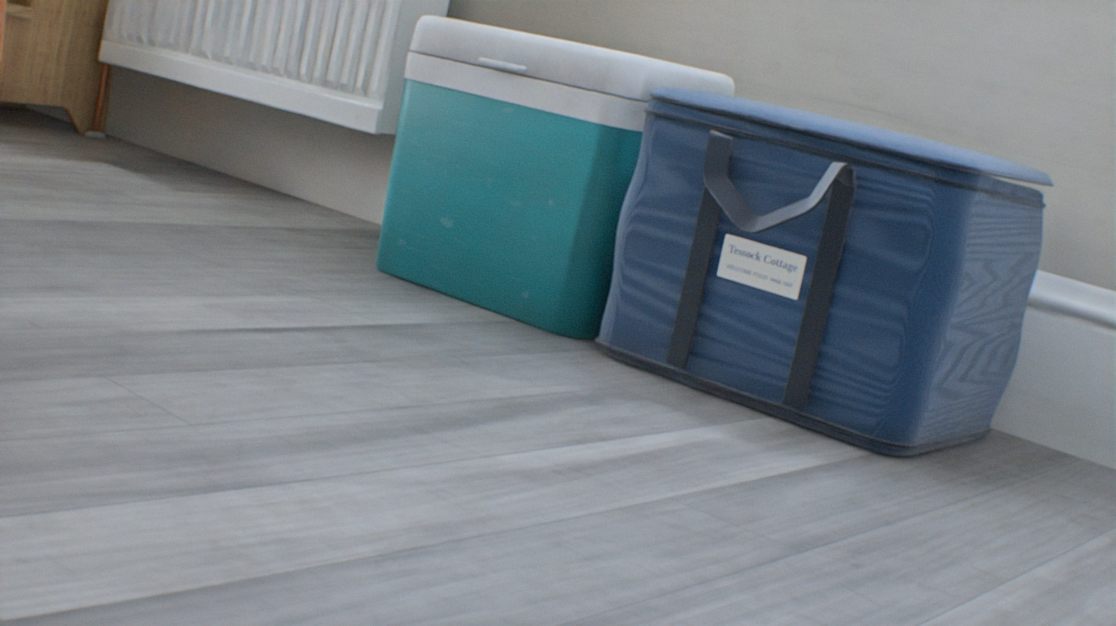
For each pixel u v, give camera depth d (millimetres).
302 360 1350
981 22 1715
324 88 2253
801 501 1218
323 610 798
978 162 1395
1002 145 1702
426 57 1836
